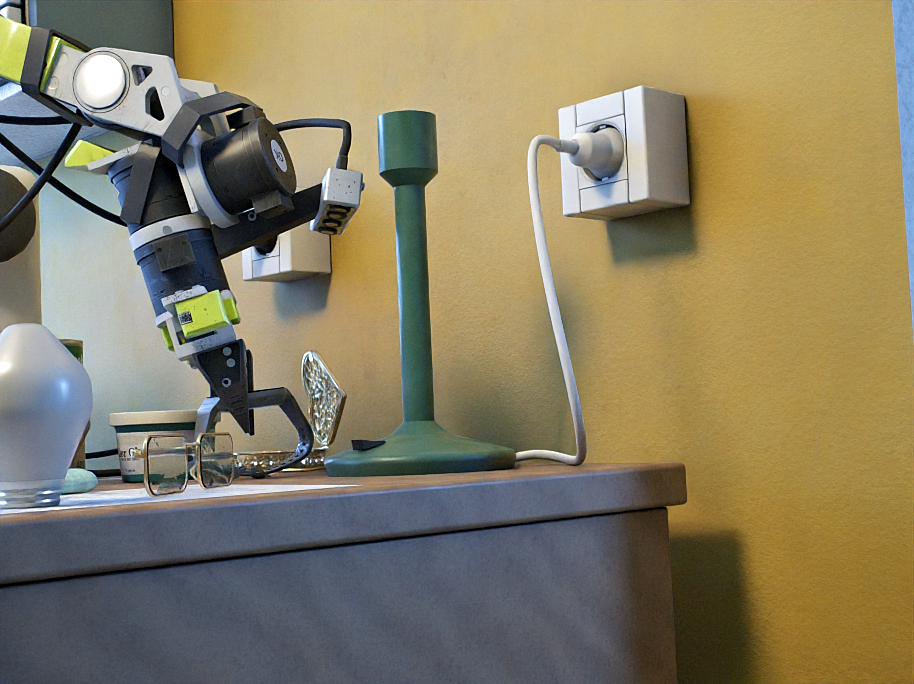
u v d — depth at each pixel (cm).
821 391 84.5
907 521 80.1
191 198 87.9
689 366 92.3
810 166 85.4
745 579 88.6
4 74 90.9
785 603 86.3
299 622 65.5
